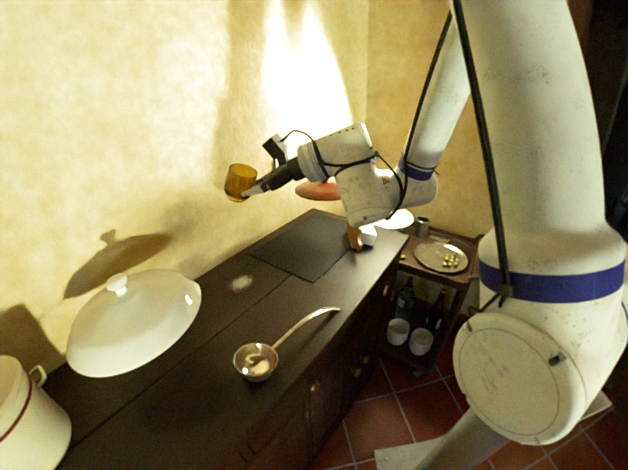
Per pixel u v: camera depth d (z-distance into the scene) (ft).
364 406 4.023
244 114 2.412
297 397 1.827
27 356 1.254
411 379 4.418
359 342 2.845
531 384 0.621
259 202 2.953
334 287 2.350
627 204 6.438
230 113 2.277
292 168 2.084
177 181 2.049
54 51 1.023
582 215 0.565
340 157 1.908
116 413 1.246
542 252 0.611
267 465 1.776
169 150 1.905
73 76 1.164
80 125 1.302
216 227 2.540
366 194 1.819
